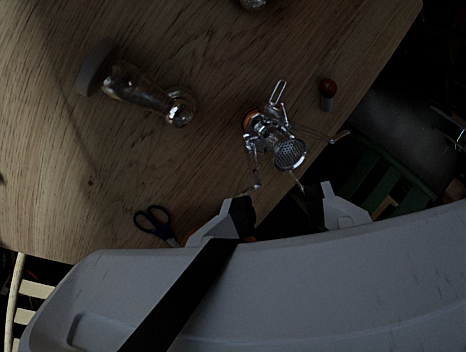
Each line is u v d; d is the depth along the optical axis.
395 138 1.737
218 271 0.065
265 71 0.216
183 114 0.168
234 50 0.192
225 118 0.236
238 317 0.052
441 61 1.328
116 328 0.058
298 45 0.207
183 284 0.062
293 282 0.056
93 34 0.137
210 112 0.226
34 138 0.164
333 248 0.061
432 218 0.053
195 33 0.170
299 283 0.055
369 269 0.050
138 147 0.220
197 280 0.062
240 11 0.168
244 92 0.224
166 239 0.317
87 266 0.088
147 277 0.074
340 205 0.089
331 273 0.054
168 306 0.053
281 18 0.182
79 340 0.054
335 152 1.512
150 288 0.069
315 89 0.250
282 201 1.632
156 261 0.081
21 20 0.099
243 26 0.178
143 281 0.073
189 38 0.171
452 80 1.067
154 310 0.052
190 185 0.276
